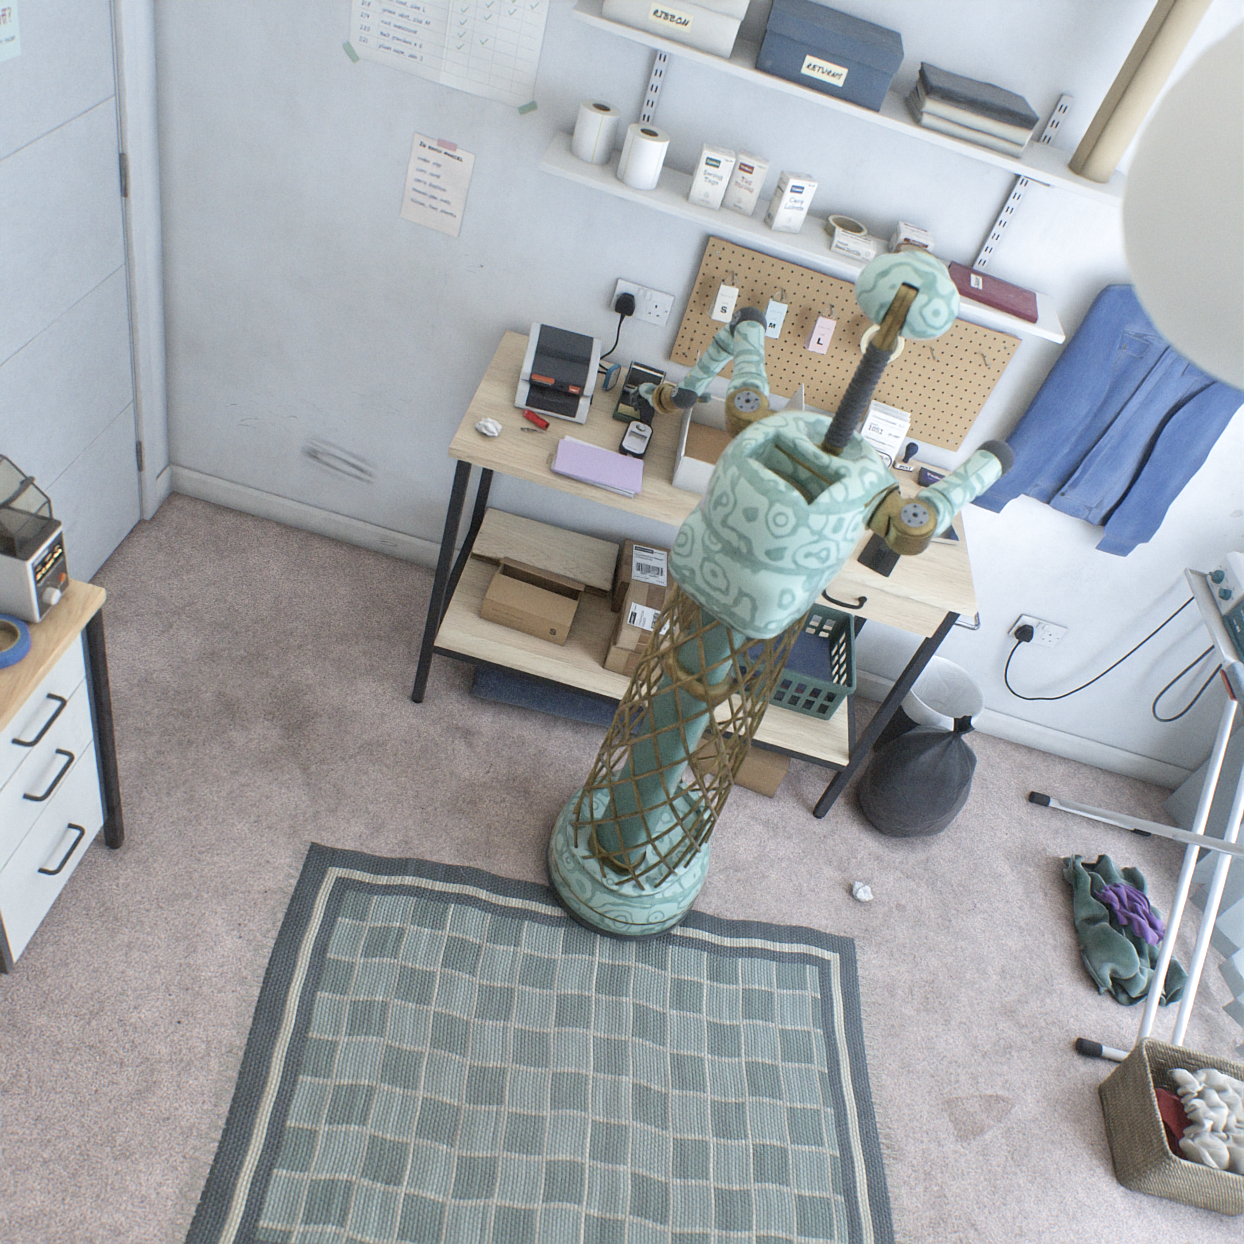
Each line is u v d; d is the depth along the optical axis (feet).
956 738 9.283
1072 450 8.789
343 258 8.731
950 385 8.688
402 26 7.495
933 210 7.849
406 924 7.943
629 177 7.360
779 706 9.477
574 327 8.864
